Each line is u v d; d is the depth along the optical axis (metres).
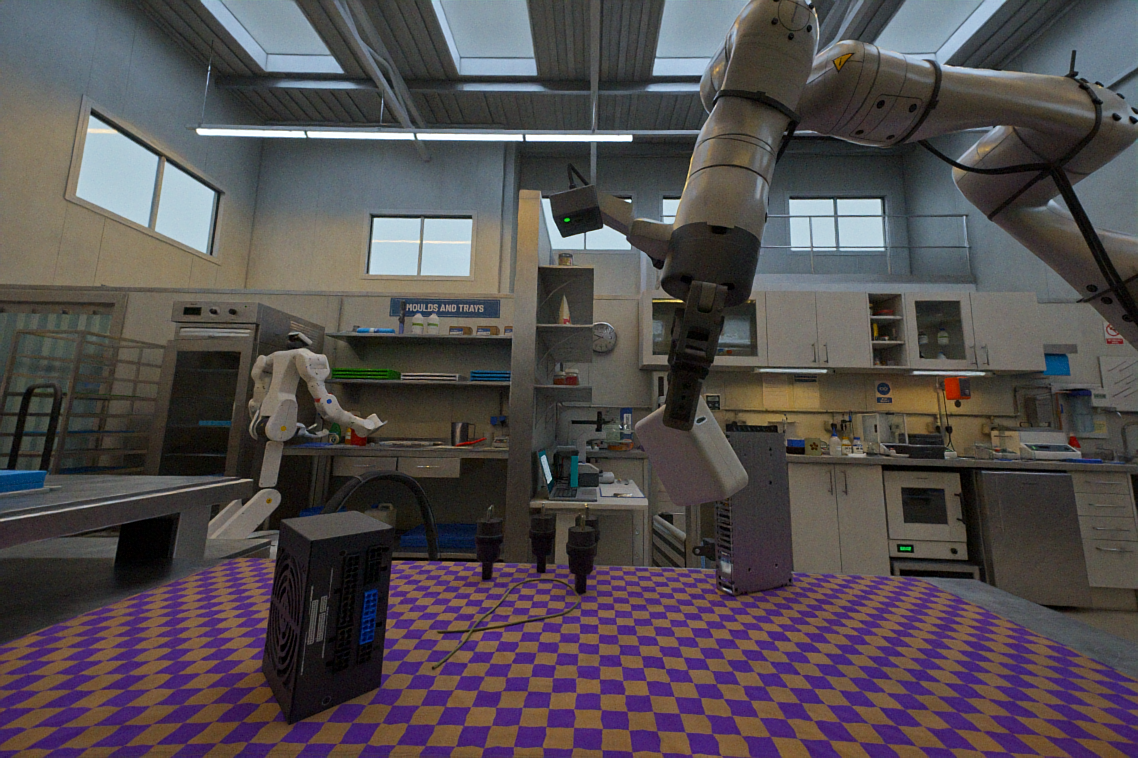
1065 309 3.740
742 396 3.693
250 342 2.991
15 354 3.134
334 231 7.512
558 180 8.423
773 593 0.579
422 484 3.645
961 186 0.471
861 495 2.908
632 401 3.706
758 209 0.340
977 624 0.508
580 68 6.530
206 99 6.690
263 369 2.796
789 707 0.344
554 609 0.511
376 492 3.644
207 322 3.031
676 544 1.222
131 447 3.741
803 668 0.400
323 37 6.138
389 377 3.484
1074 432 3.585
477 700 0.344
